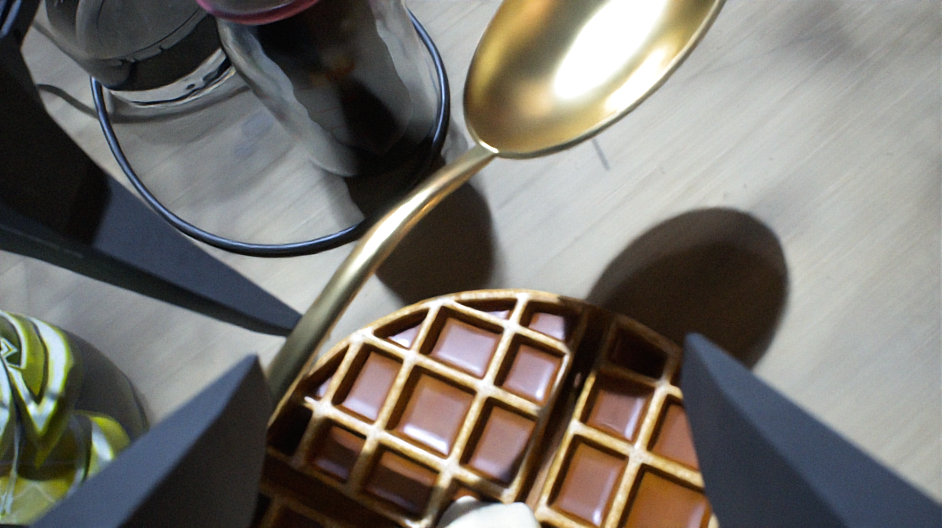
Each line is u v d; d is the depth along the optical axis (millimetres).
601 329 209
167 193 267
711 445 86
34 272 266
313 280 243
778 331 210
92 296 257
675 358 195
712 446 85
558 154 243
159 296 152
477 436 203
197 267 135
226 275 138
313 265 245
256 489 92
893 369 200
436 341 215
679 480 187
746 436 76
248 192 260
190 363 241
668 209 229
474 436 202
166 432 78
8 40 115
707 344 91
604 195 235
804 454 68
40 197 118
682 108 240
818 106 232
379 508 196
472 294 213
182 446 75
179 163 271
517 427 202
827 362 204
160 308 250
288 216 254
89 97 291
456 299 213
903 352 201
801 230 219
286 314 144
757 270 217
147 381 241
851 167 223
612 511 185
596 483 193
